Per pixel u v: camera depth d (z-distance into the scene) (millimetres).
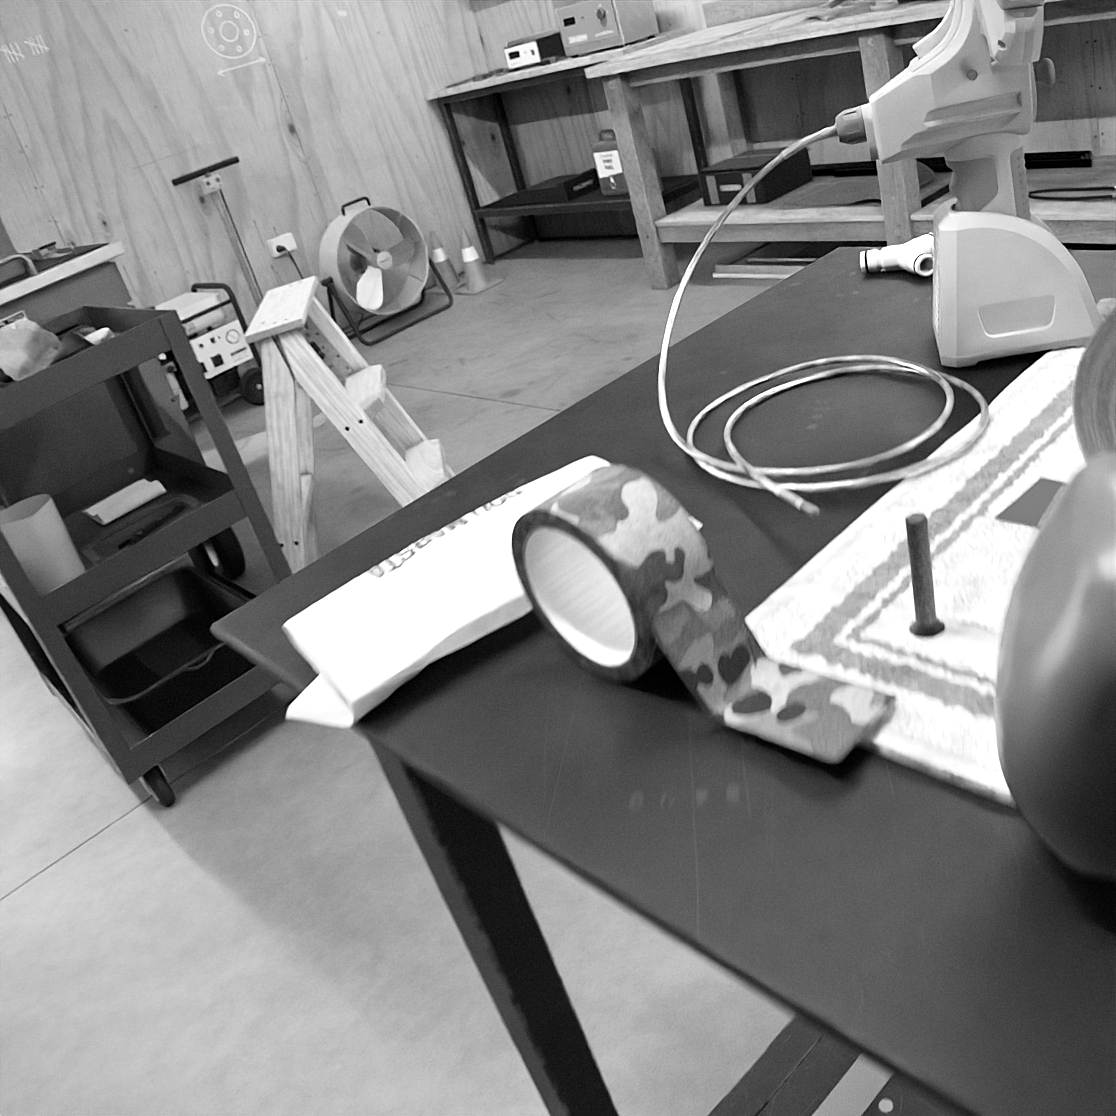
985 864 279
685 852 315
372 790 1826
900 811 305
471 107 5149
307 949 1529
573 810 345
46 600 1660
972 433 476
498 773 372
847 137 545
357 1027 1377
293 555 2271
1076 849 236
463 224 5275
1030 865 274
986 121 509
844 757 331
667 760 354
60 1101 1379
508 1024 690
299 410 2499
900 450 484
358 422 2154
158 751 1849
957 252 538
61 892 1795
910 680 348
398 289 5106
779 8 3770
